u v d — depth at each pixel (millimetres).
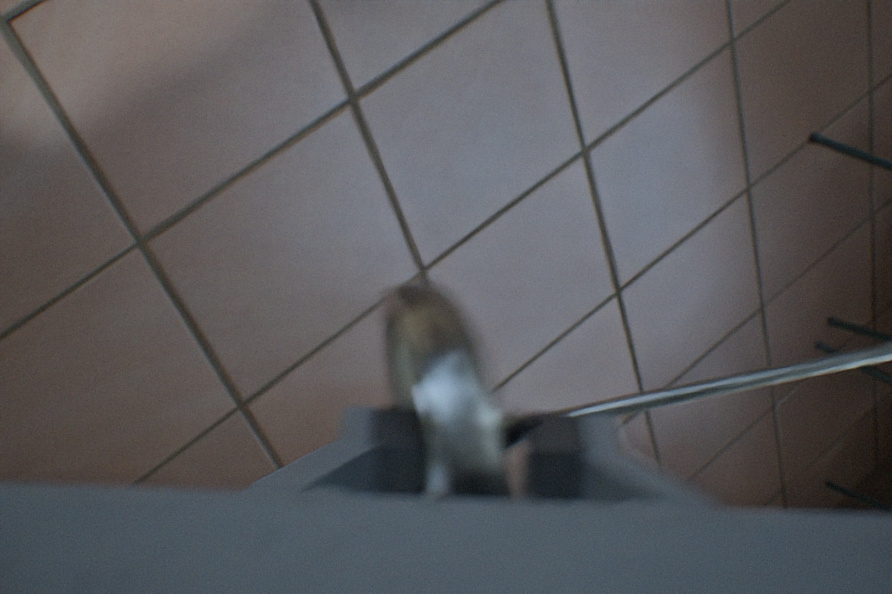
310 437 1650
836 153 2110
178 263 1381
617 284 1909
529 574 138
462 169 1582
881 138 2177
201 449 1539
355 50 1388
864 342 2522
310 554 140
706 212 1960
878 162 1962
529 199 1689
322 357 1591
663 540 146
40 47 1164
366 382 1665
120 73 1227
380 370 1670
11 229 1236
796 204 2110
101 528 144
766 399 2385
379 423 195
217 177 1357
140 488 155
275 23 1308
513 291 1762
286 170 1410
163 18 1226
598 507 155
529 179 1669
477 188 1616
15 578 134
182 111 1290
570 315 1871
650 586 137
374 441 189
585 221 1785
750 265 2117
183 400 1483
